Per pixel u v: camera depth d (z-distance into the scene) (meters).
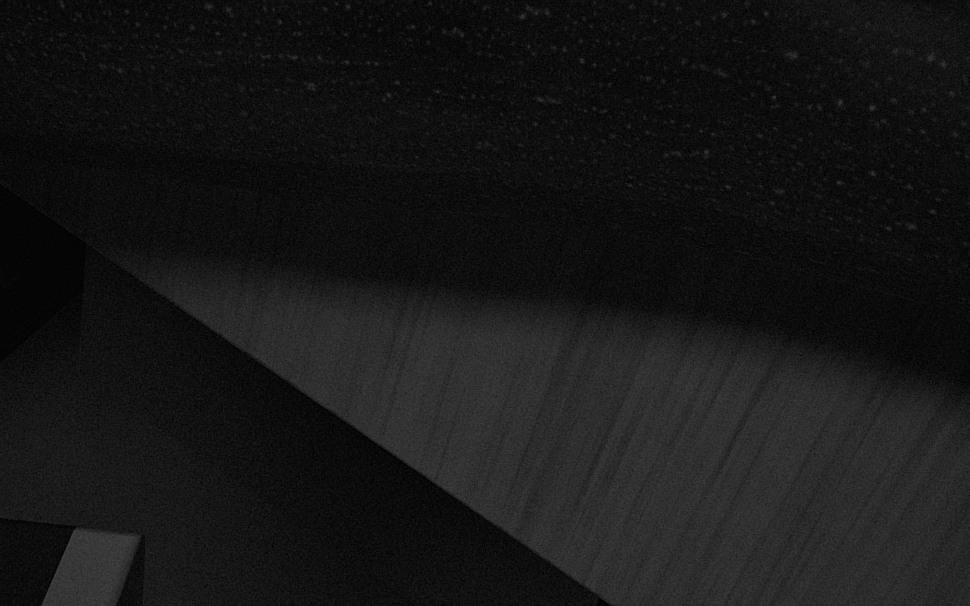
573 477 0.281
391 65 0.190
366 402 0.297
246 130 0.203
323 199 0.213
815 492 0.257
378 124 0.195
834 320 0.239
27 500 1.390
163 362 1.331
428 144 0.195
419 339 0.282
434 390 0.287
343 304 0.287
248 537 1.407
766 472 0.260
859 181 0.174
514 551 1.244
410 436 0.296
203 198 0.290
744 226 0.185
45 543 0.100
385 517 1.296
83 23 0.202
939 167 0.170
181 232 0.297
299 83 0.195
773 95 0.174
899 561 0.256
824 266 0.186
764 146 0.176
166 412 1.363
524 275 0.263
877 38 0.170
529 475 0.286
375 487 1.283
